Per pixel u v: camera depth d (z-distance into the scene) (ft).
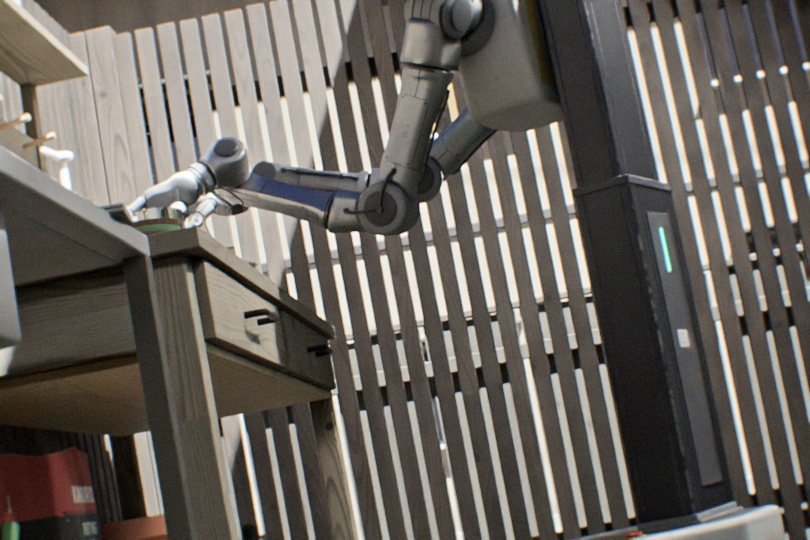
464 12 9.767
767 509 9.649
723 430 13.027
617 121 9.861
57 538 7.506
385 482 13.210
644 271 9.553
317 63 13.749
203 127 13.760
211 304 7.391
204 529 7.073
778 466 12.946
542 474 13.106
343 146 13.626
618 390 9.605
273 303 9.481
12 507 7.532
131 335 7.262
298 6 13.835
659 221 9.920
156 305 6.780
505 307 13.321
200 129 13.760
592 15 9.932
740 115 13.365
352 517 11.657
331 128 13.660
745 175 13.292
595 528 13.006
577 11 9.893
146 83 13.861
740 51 13.442
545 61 10.094
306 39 13.787
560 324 13.260
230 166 10.079
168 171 13.735
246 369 8.539
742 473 12.965
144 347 6.701
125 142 13.723
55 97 12.796
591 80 9.828
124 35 13.939
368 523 13.176
